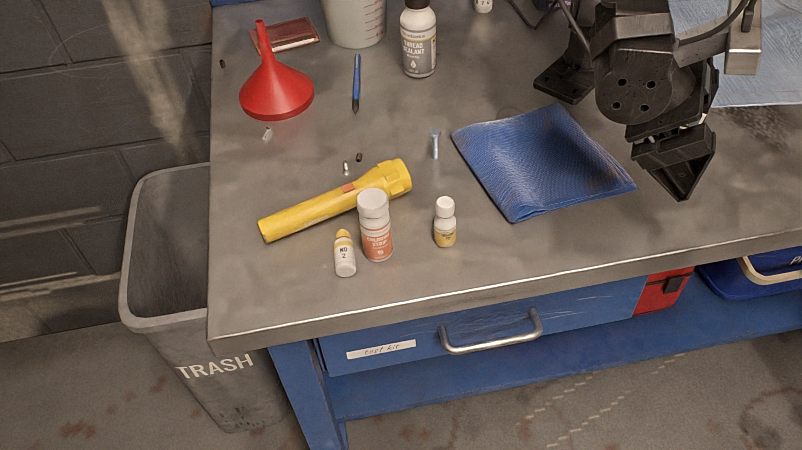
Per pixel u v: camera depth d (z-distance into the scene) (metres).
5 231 1.424
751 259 1.341
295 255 0.735
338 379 1.387
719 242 0.723
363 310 0.682
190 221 1.443
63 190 1.369
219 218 0.778
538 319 0.795
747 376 1.572
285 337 0.690
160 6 1.106
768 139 0.832
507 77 0.942
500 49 0.990
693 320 1.449
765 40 0.973
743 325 1.435
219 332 0.670
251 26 1.062
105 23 1.109
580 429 1.500
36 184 1.343
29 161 1.295
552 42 0.997
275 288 0.705
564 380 1.584
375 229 0.677
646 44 0.491
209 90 1.253
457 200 0.782
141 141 1.313
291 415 1.552
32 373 1.656
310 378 0.850
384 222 0.677
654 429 1.493
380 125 0.881
